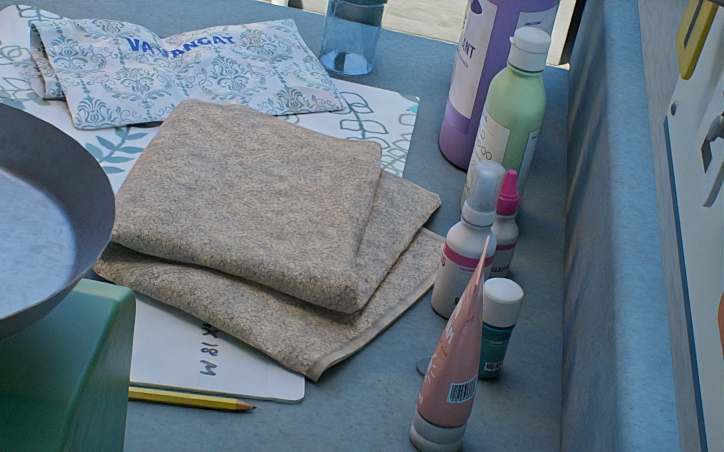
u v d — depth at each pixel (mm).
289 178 1043
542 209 1137
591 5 1294
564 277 1037
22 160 650
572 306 956
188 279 917
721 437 454
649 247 835
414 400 892
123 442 744
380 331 946
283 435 841
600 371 778
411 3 3469
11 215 622
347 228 996
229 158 1051
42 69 1164
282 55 1255
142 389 845
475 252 944
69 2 1324
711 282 518
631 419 686
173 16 1338
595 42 1188
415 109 1253
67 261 599
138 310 919
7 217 621
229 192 1009
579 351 876
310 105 1213
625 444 671
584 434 785
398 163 1160
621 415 693
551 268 1060
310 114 1209
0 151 655
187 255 927
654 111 855
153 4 1354
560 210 1141
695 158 512
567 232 1082
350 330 934
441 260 966
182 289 912
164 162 1012
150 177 988
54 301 546
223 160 1045
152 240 928
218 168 1032
